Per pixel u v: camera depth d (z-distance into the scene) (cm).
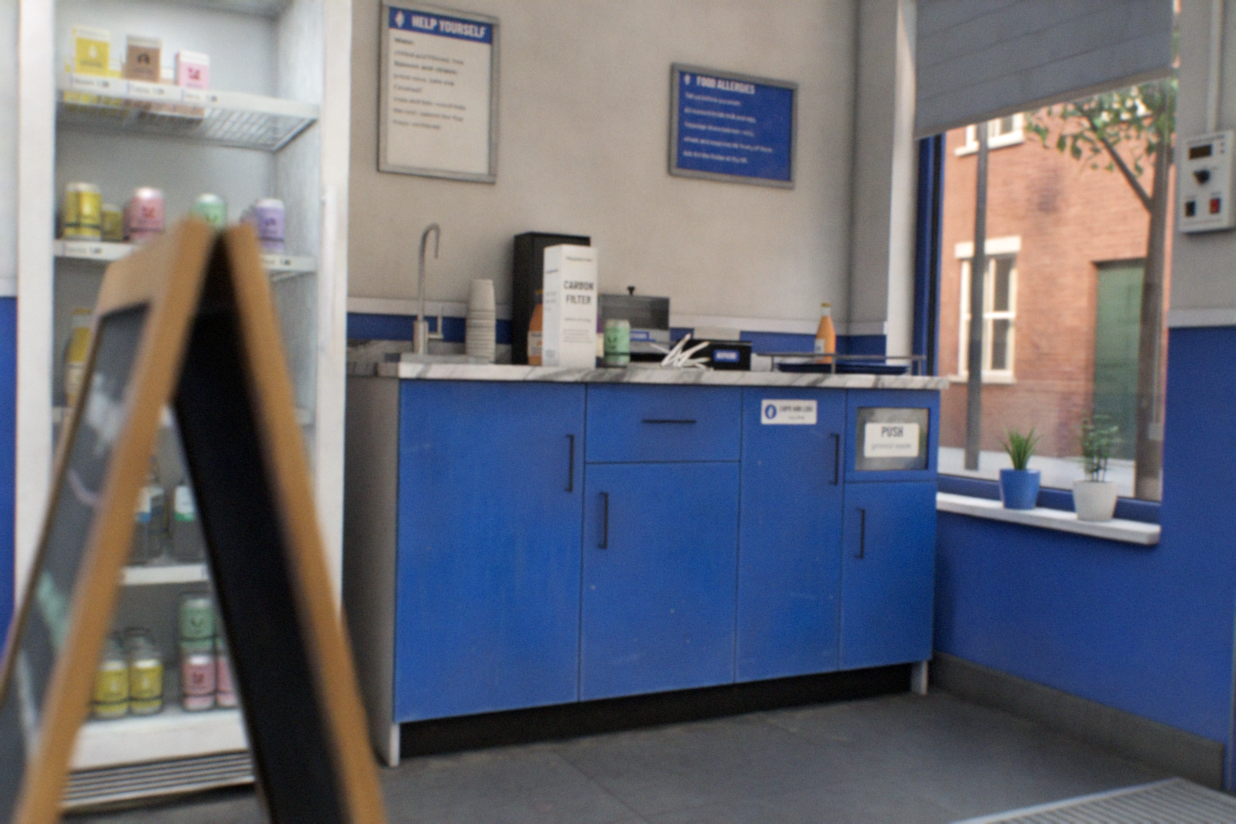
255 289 85.3
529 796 242.8
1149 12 283.1
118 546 81.5
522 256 315.8
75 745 80.7
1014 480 309.5
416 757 265.2
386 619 262.4
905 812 239.4
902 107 360.2
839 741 284.8
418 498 257.0
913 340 365.2
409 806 235.6
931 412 323.8
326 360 239.1
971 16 336.2
